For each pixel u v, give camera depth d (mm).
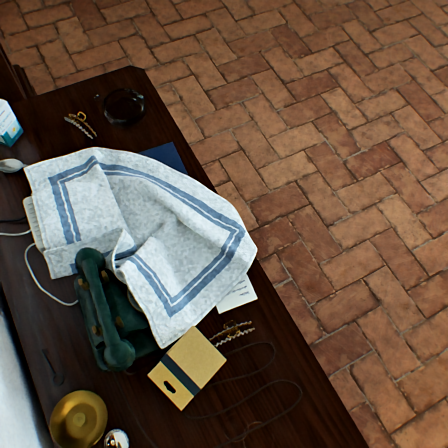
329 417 892
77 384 892
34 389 941
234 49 2435
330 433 879
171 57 2380
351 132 2220
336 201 2031
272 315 980
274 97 2294
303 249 1912
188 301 978
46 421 859
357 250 1925
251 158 2112
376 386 1672
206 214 1069
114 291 883
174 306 935
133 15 2510
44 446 846
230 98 2274
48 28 2424
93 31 2434
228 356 935
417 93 2366
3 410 732
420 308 1822
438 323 1798
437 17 2656
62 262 994
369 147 2185
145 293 898
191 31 2480
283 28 2534
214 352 906
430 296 1848
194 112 2219
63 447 820
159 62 2358
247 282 1011
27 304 959
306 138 2185
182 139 1183
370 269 1888
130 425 864
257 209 1988
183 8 2562
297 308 1791
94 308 863
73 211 1017
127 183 1080
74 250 996
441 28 2614
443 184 2109
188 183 1095
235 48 2439
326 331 1756
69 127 1179
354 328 1768
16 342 963
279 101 2284
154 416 874
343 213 2005
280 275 1852
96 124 1188
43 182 1092
